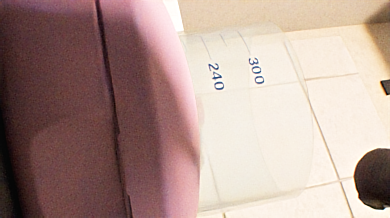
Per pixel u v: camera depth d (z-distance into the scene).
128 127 0.093
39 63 0.091
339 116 0.711
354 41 0.787
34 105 0.092
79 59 0.091
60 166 0.096
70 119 0.092
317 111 0.714
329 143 0.690
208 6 0.711
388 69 0.764
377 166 0.111
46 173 0.095
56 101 0.091
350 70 0.752
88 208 0.099
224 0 0.707
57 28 0.090
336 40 0.779
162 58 0.097
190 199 0.109
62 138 0.094
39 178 0.095
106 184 0.098
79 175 0.097
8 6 0.093
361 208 0.645
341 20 0.789
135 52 0.092
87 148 0.096
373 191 0.112
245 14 0.739
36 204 0.097
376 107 0.728
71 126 0.093
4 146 0.101
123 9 0.092
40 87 0.091
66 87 0.091
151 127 0.094
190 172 0.108
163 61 0.097
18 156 0.095
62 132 0.094
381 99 0.735
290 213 0.640
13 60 0.092
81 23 0.091
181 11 0.710
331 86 0.736
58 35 0.090
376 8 0.778
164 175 0.097
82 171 0.097
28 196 0.097
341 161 0.677
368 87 0.745
